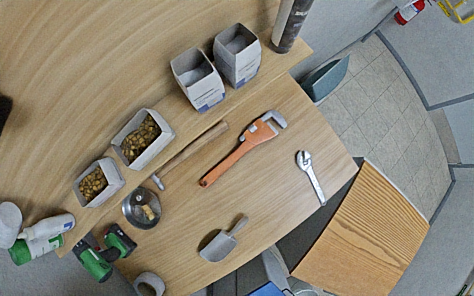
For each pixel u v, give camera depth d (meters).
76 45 0.126
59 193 0.313
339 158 0.589
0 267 0.153
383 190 0.699
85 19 0.110
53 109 0.161
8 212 0.140
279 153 0.590
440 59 0.965
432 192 1.471
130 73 0.230
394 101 1.509
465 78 0.774
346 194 0.706
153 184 0.587
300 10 0.221
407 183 1.477
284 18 0.251
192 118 0.357
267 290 0.824
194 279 0.574
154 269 0.575
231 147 0.591
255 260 1.137
